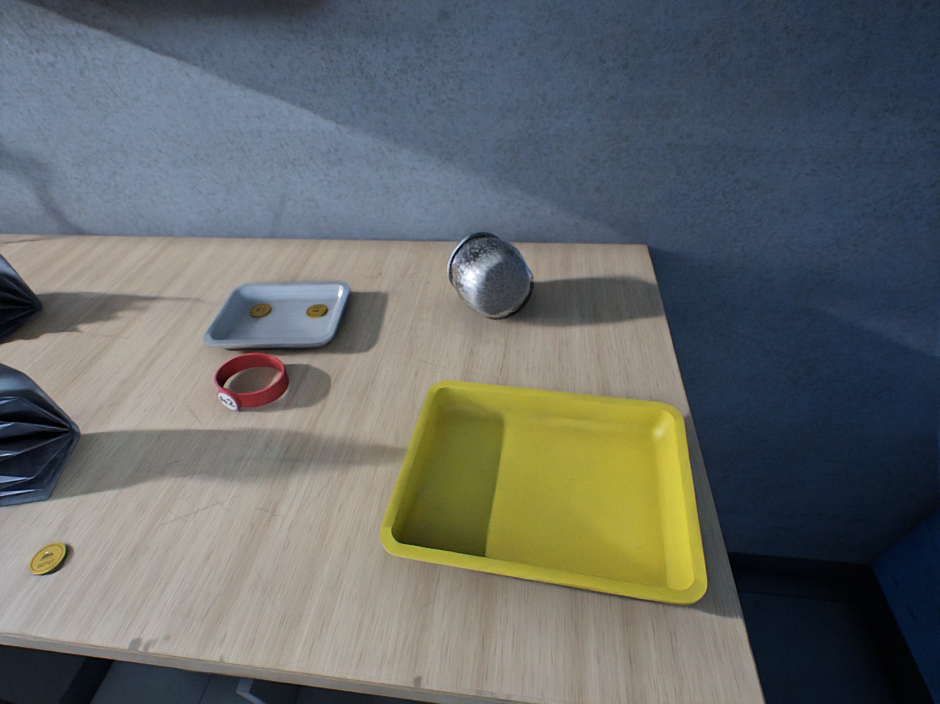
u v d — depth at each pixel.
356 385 0.471
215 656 0.307
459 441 0.412
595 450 0.398
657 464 0.385
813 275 0.630
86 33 0.532
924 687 0.956
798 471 0.915
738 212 0.584
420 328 0.528
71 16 0.522
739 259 0.626
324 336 0.499
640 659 0.293
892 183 0.540
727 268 0.637
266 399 0.452
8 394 0.404
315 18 0.496
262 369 0.494
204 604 0.330
